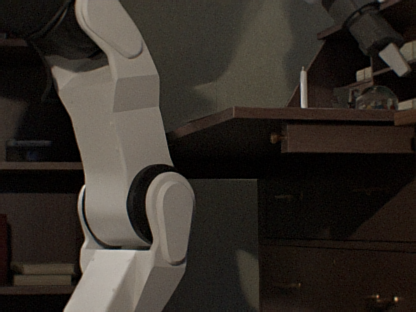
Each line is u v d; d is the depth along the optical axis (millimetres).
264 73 2757
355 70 2462
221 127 1510
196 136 1665
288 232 2162
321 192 1977
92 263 1562
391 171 1667
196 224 2663
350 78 2456
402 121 1355
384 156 1694
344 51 2458
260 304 2344
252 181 2721
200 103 2694
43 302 2490
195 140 1749
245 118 1381
